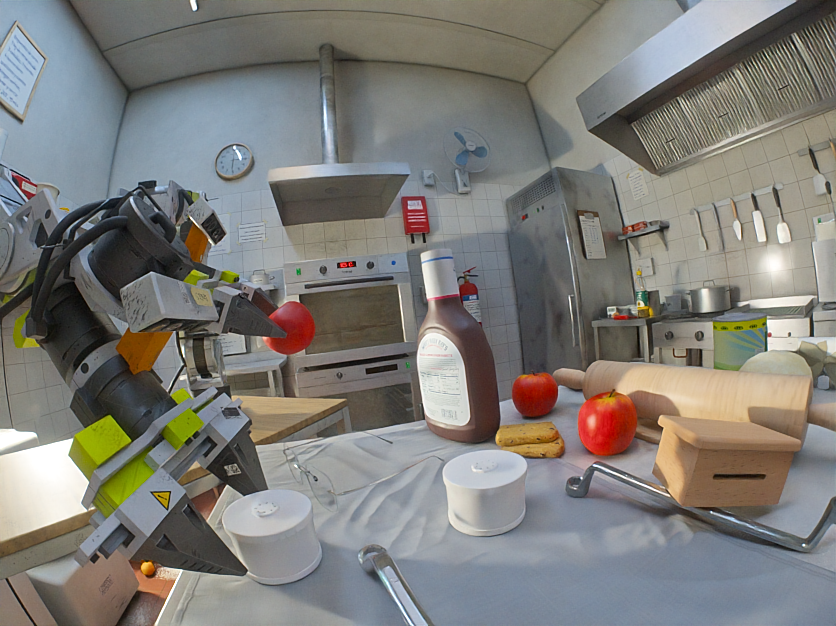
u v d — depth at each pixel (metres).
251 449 0.229
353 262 1.636
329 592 0.151
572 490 0.215
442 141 2.502
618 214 2.072
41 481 0.225
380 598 0.145
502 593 0.136
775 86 0.610
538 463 0.290
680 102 1.194
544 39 2.081
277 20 1.676
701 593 0.079
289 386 2.145
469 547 0.185
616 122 1.566
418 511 0.243
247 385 2.071
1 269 0.105
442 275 0.387
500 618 0.117
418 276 2.402
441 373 0.384
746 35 0.561
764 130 0.816
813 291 0.755
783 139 0.737
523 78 2.705
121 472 0.118
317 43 2.043
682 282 1.664
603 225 2.016
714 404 0.195
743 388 0.172
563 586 0.128
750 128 0.888
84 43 0.998
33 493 0.191
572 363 1.999
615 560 0.133
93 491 0.099
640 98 1.366
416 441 0.410
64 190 1.250
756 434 0.119
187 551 0.117
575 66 2.082
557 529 0.183
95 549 0.076
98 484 0.099
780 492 0.094
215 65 1.959
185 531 0.124
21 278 0.121
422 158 2.449
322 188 2.057
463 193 2.524
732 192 1.170
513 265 2.568
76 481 0.255
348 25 1.897
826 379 0.168
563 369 0.449
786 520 0.081
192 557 0.118
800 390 0.117
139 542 0.100
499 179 2.620
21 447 0.560
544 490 0.239
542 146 2.777
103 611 0.495
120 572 0.695
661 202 1.718
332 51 2.105
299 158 2.208
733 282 1.279
